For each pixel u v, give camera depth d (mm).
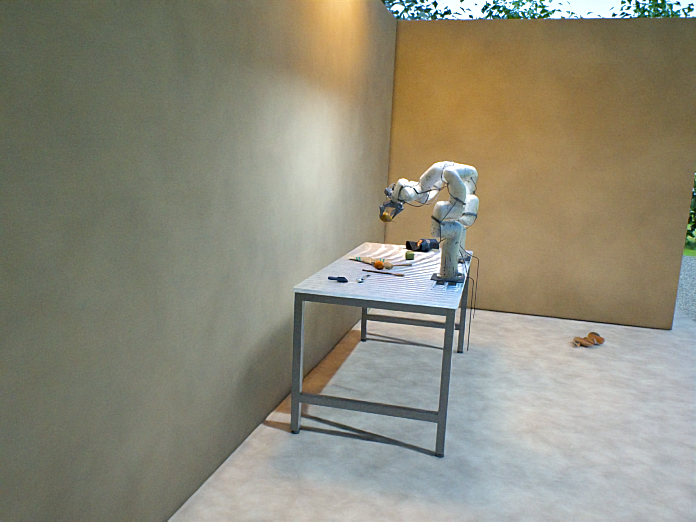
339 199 4318
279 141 3116
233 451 2910
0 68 1407
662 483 2833
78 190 1699
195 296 2407
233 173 2635
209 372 2587
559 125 5457
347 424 3292
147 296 2079
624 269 5508
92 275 1790
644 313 5524
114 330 1917
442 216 3164
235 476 2719
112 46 1783
